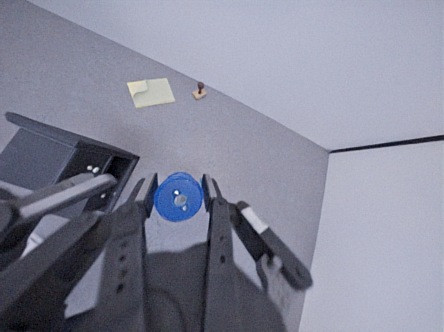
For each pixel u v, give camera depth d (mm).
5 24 280
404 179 436
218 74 411
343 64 274
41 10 307
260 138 558
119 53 375
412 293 349
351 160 624
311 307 585
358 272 476
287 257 56
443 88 253
